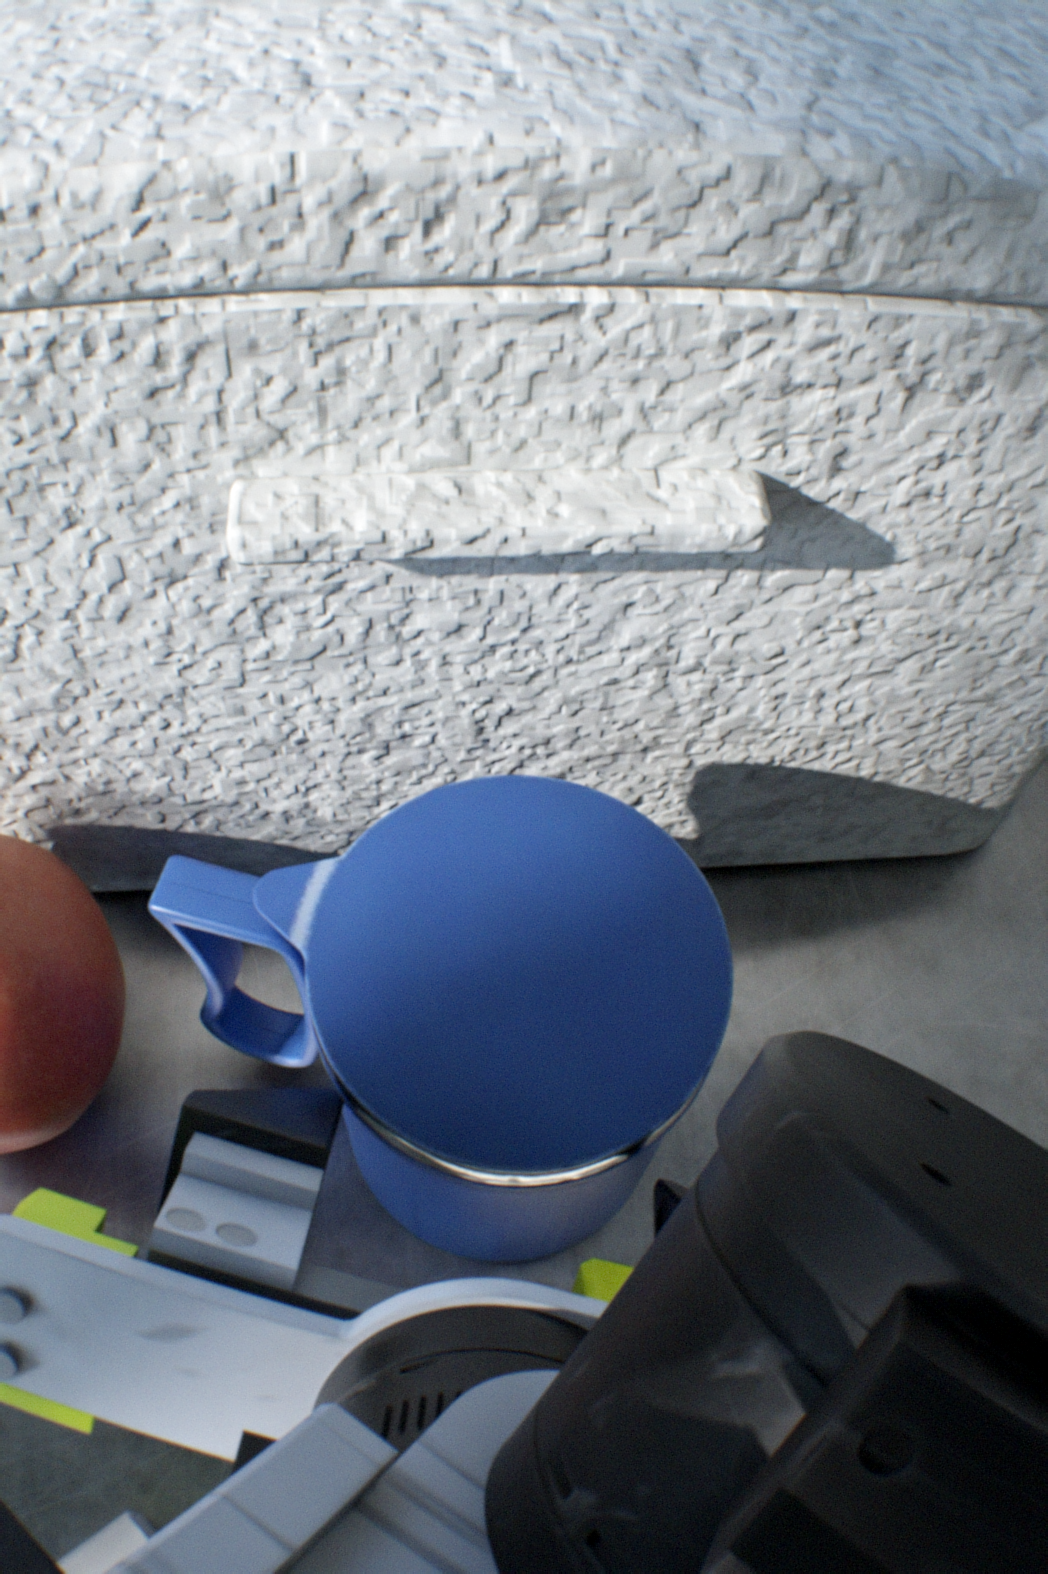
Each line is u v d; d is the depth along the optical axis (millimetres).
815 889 397
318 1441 92
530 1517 94
